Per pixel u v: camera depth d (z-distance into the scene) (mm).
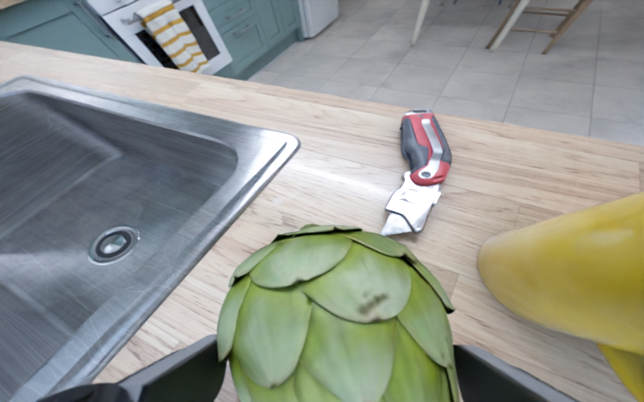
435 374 53
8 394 199
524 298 104
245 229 167
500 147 184
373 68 1797
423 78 1660
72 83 321
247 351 55
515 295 109
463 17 2102
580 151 175
